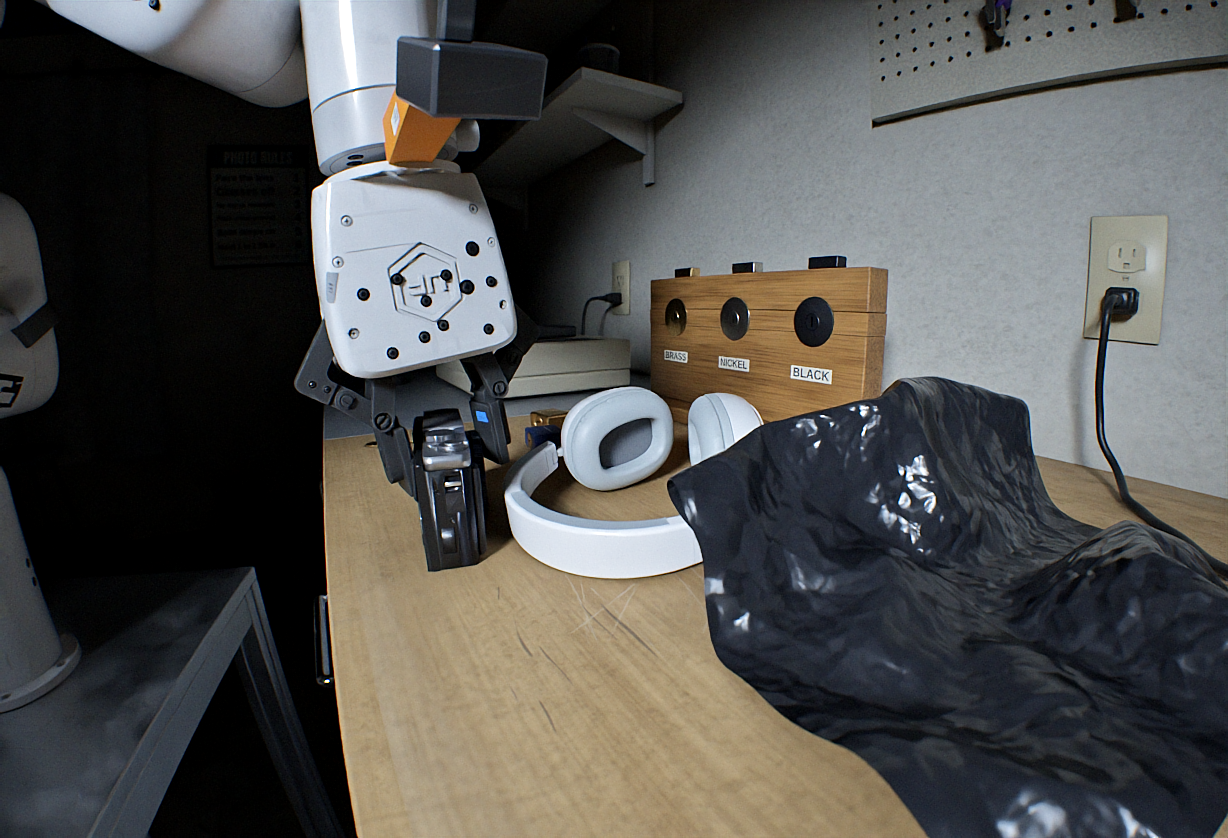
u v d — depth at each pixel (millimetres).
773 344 524
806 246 691
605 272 1168
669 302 663
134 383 1757
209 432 2016
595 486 375
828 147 634
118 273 1643
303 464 2274
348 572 260
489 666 192
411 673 185
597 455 364
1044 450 461
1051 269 434
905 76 507
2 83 1194
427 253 250
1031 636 187
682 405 637
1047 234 431
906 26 491
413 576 260
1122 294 355
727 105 776
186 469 1978
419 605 233
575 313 1322
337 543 293
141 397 1788
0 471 279
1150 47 301
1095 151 377
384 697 171
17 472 1541
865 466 268
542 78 165
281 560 2032
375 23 205
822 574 230
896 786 109
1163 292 347
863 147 591
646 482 411
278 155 1961
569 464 374
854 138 599
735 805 131
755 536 228
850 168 612
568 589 252
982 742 126
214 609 438
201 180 1814
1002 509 291
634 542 250
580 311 1297
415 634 210
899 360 596
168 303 1835
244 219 1940
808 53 630
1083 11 338
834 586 223
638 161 1004
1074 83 377
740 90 747
